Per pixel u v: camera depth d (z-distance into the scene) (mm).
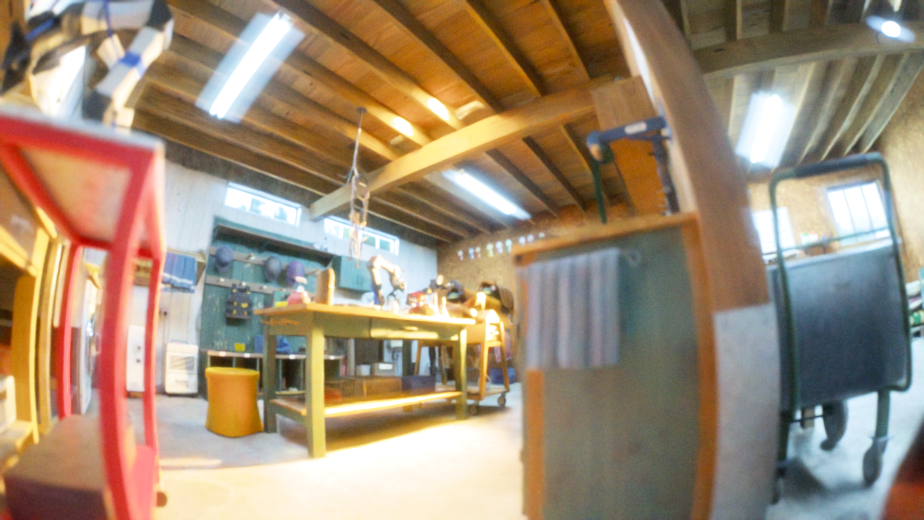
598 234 777
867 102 1531
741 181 542
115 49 386
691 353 613
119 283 306
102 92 368
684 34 1595
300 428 1992
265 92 2146
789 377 581
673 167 1037
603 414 701
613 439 672
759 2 1255
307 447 1602
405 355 2919
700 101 612
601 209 983
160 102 2009
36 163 282
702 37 1722
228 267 3058
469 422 2379
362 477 1256
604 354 651
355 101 2400
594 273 703
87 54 1124
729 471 447
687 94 633
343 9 1700
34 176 302
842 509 341
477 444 1796
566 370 779
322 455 1464
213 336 2872
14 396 391
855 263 492
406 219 5102
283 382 3144
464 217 4955
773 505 548
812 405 552
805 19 1187
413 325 2182
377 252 5039
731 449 459
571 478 703
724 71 1564
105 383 265
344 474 1272
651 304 690
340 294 4359
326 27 1716
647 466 608
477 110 2809
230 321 3060
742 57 1464
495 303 5311
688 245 659
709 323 601
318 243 4194
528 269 804
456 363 2588
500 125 2553
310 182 3764
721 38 1675
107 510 248
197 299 2810
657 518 554
